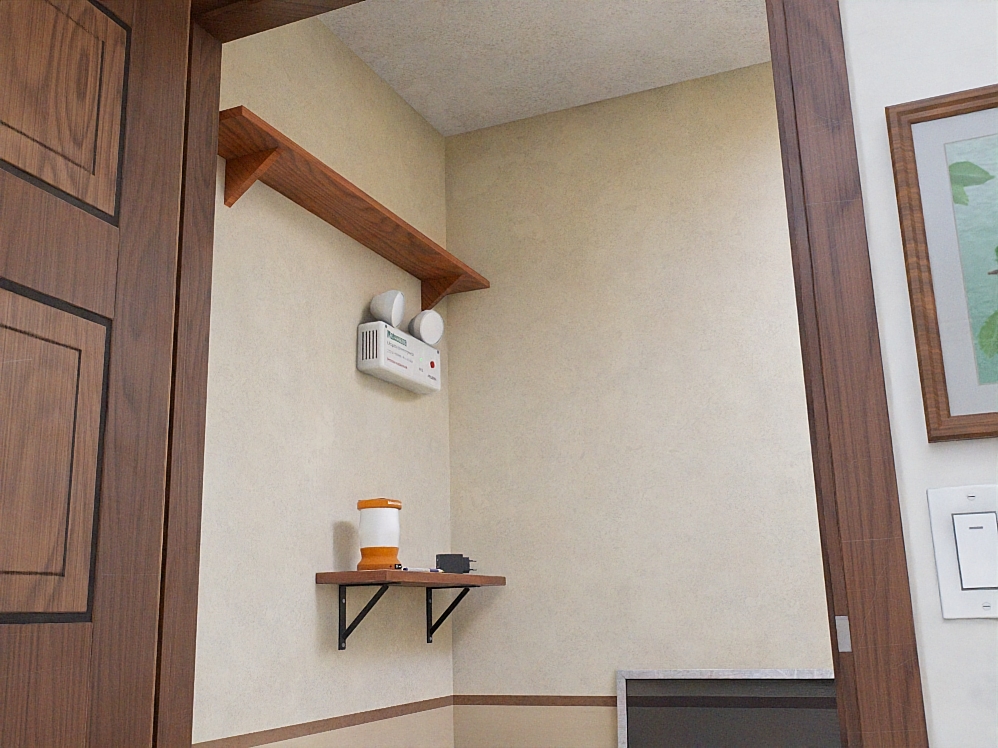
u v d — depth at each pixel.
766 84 2.257
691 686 2.044
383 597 2.025
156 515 1.252
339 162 2.069
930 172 0.969
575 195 2.394
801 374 2.092
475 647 2.258
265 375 1.745
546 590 2.218
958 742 0.870
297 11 1.498
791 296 2.134
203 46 1.532
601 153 2.389
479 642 2.257
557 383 2.311
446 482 2.354
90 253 1.188
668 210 2.289
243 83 1.787
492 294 2.429
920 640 0.898
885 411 0.938
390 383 2.159
